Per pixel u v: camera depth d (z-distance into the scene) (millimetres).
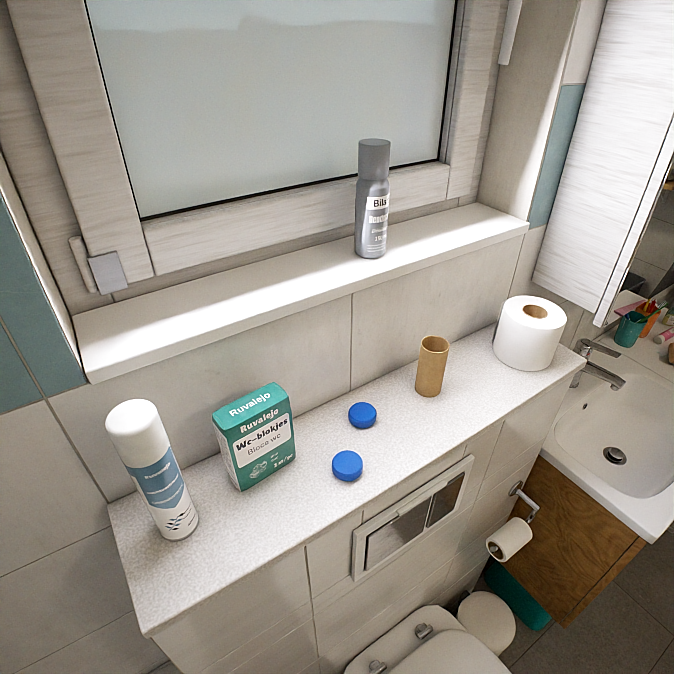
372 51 583
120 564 635
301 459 621
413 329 749
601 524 929
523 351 751
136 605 457
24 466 462
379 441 648
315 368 657
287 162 601
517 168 756
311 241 681
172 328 502
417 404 710
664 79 578
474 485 827
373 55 587
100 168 447
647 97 605
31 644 613
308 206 621
